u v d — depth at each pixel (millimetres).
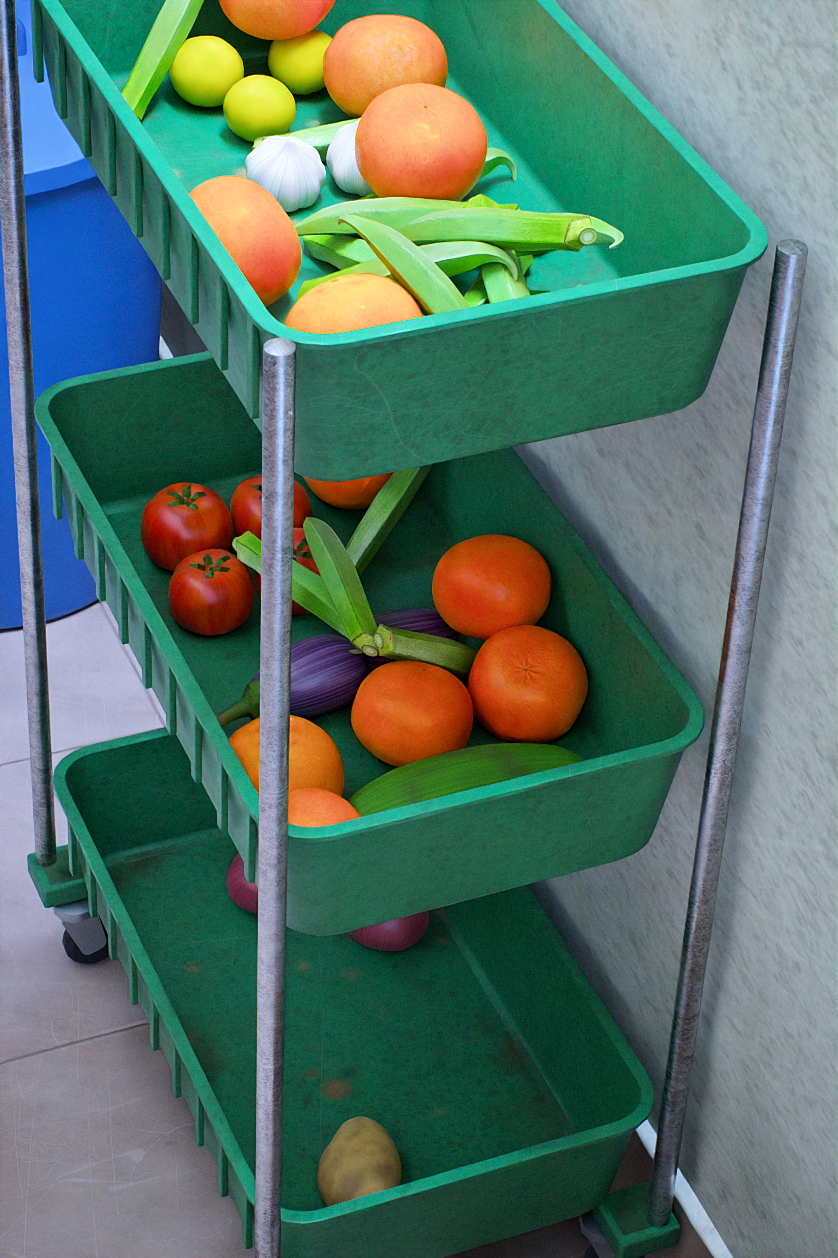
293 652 1813
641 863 1904
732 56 1551
